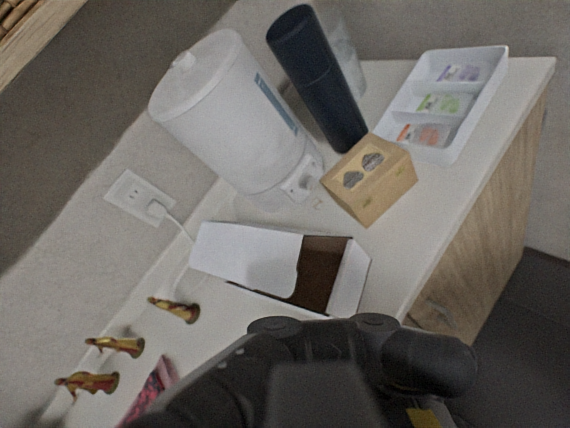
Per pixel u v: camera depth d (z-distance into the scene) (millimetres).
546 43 471
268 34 400
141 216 589
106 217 554
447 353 102
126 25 475
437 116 457
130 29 480
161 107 410
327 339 115
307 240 464
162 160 584
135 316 647
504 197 552
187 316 545
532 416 859
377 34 649
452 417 111
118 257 594
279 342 109
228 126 414
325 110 463
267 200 544
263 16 616
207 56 403
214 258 382
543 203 787
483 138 437
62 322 568
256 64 430
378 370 115
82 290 572
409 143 446
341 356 112
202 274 612
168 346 563
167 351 558
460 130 414
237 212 650
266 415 89
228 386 82
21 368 550
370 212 443
